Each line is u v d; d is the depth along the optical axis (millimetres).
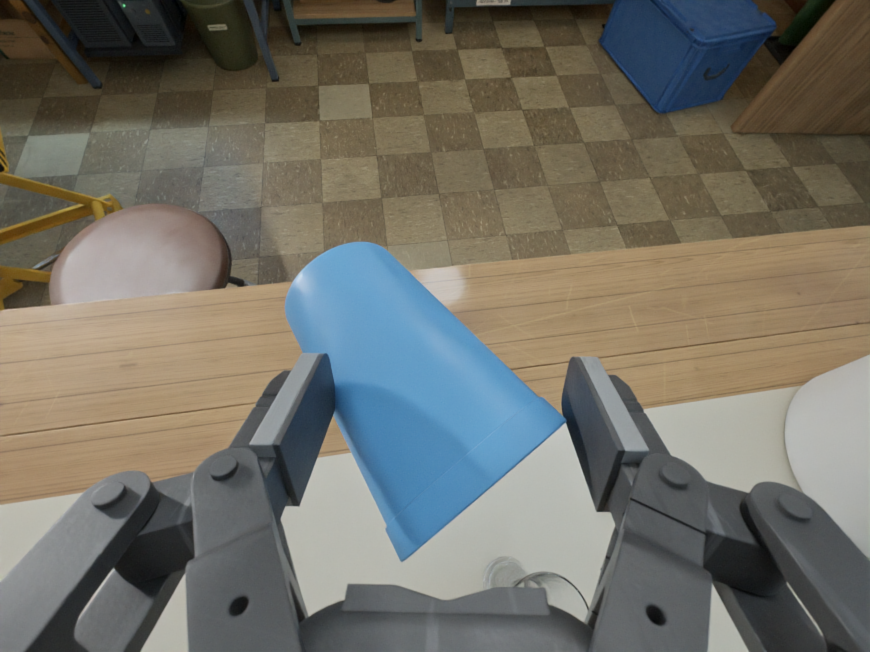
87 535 65
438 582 384
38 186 1125
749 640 71
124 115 1618
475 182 1581
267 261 1375
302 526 397
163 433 428
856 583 59
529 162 1644
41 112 1598
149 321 479
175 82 1715
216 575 55
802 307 543
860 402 375
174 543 74
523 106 1784
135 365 456
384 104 1736
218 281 790
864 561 61
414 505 101
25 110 1597
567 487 427
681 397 480
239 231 1419
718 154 1730
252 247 1395
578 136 1725
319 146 1611
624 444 83
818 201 1649
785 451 457
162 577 77
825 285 561
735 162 1716
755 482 441
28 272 958
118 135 1572
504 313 512
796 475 435
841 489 386
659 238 1519
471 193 1556
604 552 404
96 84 1654
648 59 1781
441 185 1564
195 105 1665
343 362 122
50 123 1577
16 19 1585
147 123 1607
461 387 109
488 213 1520
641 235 1520
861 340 527
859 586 58
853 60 1500
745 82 1954
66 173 1480
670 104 1776
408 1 1844
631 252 565
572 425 112
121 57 1761
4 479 401
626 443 83
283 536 84
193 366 460
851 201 1661
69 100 1634
